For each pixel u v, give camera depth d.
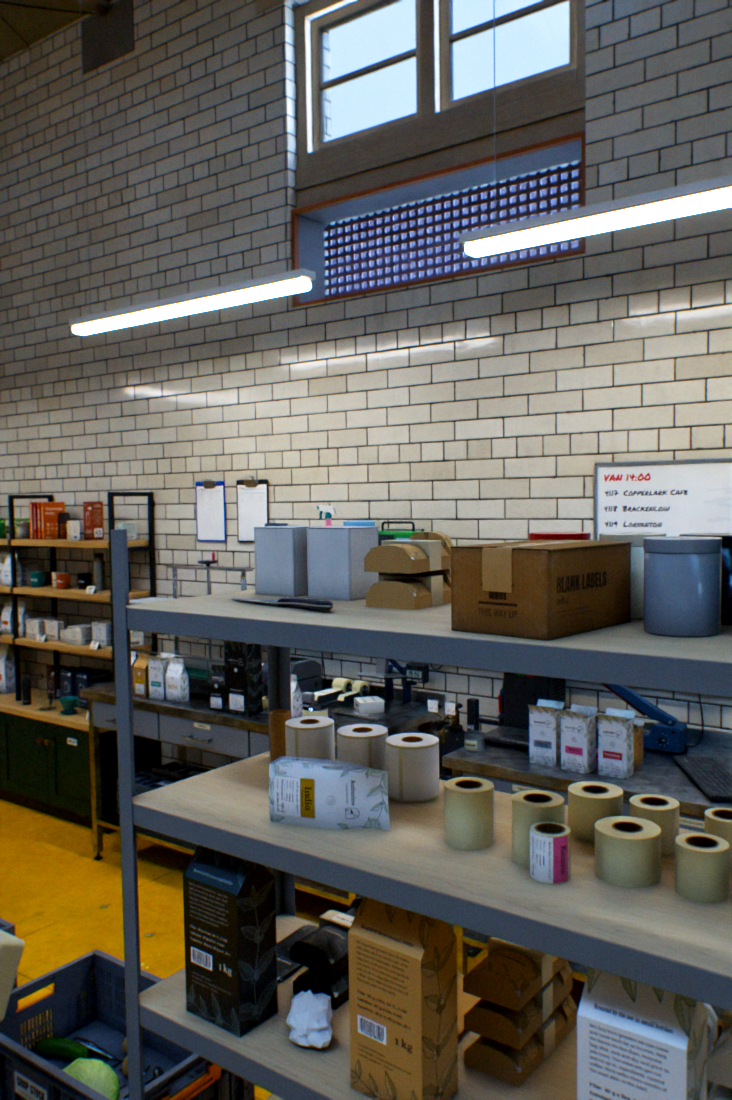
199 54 4.829
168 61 4.973
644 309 3.485
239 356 4.782
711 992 1.032
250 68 4.618
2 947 1.805
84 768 5.092
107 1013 2.456
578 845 1.410
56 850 4.820
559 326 3.697
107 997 2.451
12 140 5.884
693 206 2.599
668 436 3.458
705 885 1.203
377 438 4.277
